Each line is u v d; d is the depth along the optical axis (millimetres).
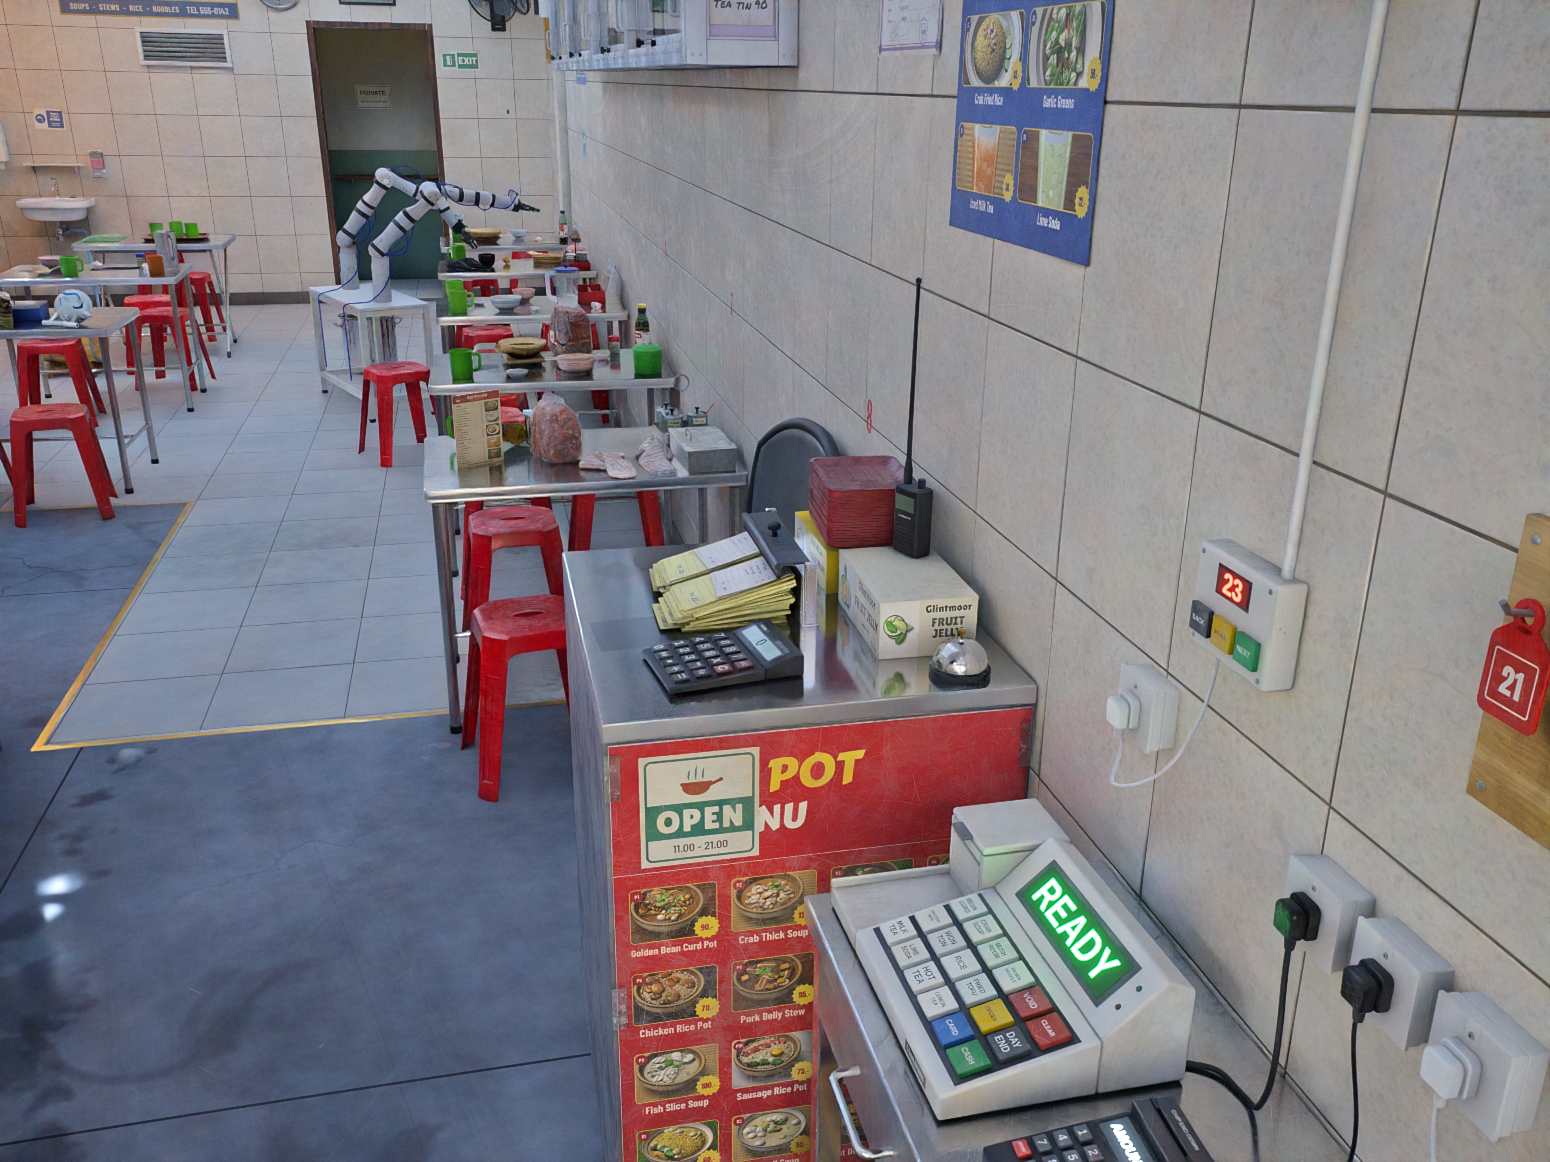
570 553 2376
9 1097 2516
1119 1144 1189
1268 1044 1377
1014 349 1887
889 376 2464
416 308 7323
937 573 2033
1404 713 1134
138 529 5613
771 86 3225
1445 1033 1062
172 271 7481
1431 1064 1040
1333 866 1233
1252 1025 1403
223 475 6379
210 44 10377
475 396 3768
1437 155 1053
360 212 7606
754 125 3441
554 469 3799
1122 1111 1295
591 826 2085
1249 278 1311
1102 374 1629
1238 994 1425
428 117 12157
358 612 4765
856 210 2599
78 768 3688
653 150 5254
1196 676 1460
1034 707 1889
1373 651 1167
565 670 3843
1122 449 1591
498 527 4257
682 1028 1939
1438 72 1048
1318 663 1245
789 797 1843
